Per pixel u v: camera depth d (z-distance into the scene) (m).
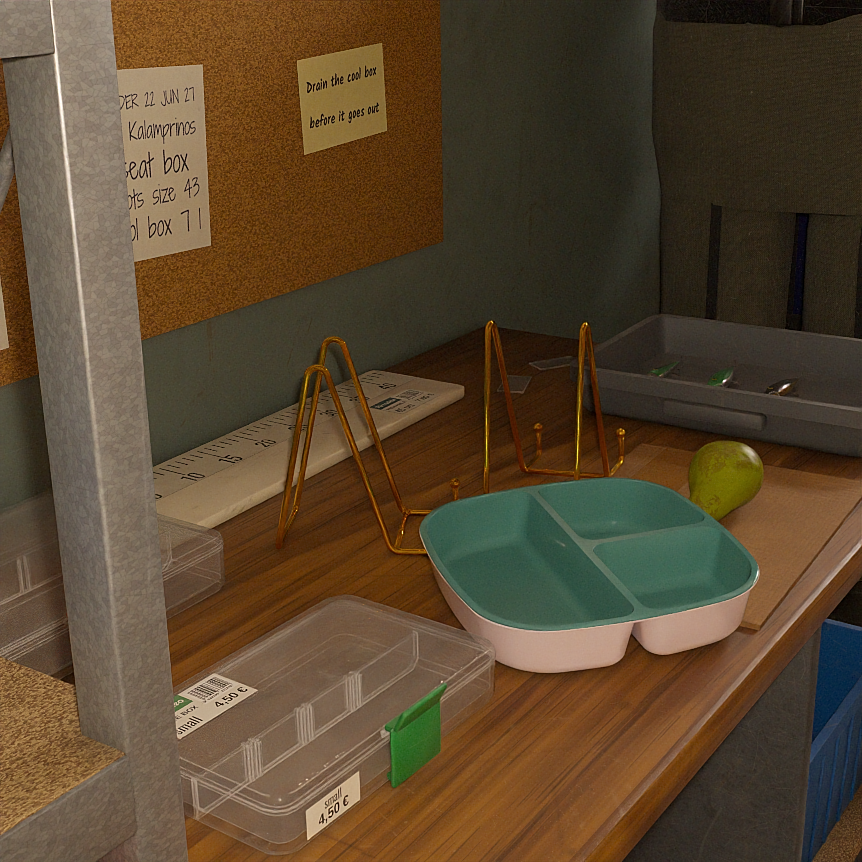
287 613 0.970
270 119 1.293
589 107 1.830
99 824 0.615
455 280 1.626
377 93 1.423
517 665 0.879
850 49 1.561
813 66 1.590
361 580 1.018
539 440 1.245
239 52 1.242
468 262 1.644
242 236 1.288
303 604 0.983
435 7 1.484
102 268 0.560
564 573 0.981
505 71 1.639
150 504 0.608
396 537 1.081
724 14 1.637
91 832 0.611
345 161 1.399
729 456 1.091
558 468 1.227
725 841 1.201
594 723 0.827
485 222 1.660
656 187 2.049
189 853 0.715
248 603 0.986
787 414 1.244
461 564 1.025
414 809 0.748
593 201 1.887
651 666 0.891
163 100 1.173
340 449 1.249
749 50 1.628
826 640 1.457
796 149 1.629
